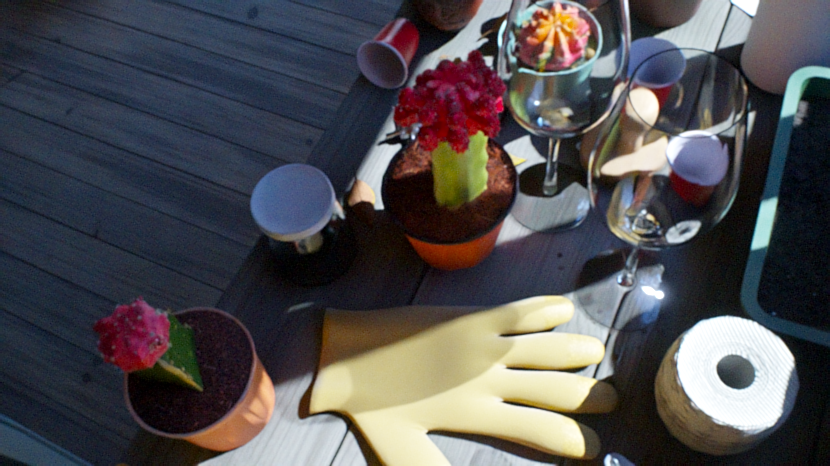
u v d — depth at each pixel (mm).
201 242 1695
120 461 538
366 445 521
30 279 1703
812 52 569
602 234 579
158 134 1868
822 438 487
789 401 433
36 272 1711
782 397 435
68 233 1753
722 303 540
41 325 1640
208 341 476
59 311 1652
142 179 1805
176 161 1819
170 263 1678
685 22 669
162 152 1838
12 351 1618
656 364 524
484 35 689
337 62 1913
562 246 578
